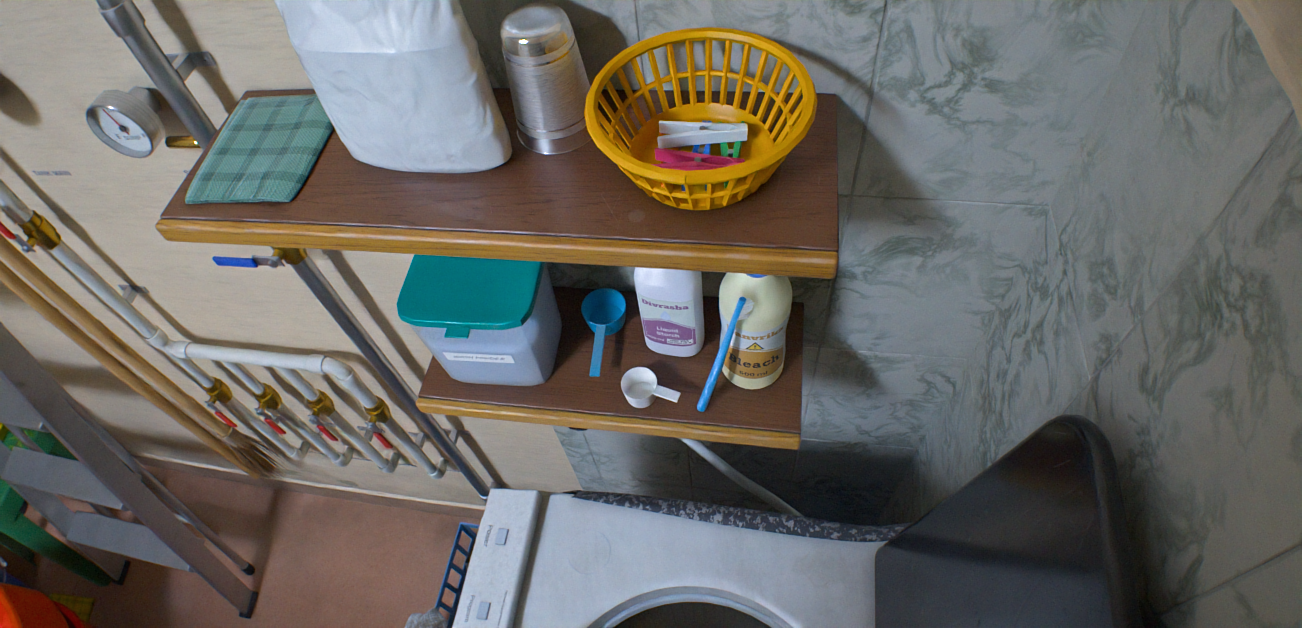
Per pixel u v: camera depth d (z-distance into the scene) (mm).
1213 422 391
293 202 596
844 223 746
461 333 717
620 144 557
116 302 1076
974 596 563
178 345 1188
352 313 1009
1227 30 388
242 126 656
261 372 1329
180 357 1194
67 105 766
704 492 1489
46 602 1502
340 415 1350
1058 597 448
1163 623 418
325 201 592
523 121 583
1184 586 401
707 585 836
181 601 1852
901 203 707
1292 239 329
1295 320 324
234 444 1544
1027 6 512
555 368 848
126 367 1375
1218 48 398
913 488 1179
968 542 592
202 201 608
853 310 870
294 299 1068
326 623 1793
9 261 995
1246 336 365
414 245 564
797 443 767
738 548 850
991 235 724
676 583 840
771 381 798
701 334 817
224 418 1352
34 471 1492
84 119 783
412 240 559
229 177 615
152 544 1661
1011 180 658
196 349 1182
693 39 566
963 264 769
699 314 779
